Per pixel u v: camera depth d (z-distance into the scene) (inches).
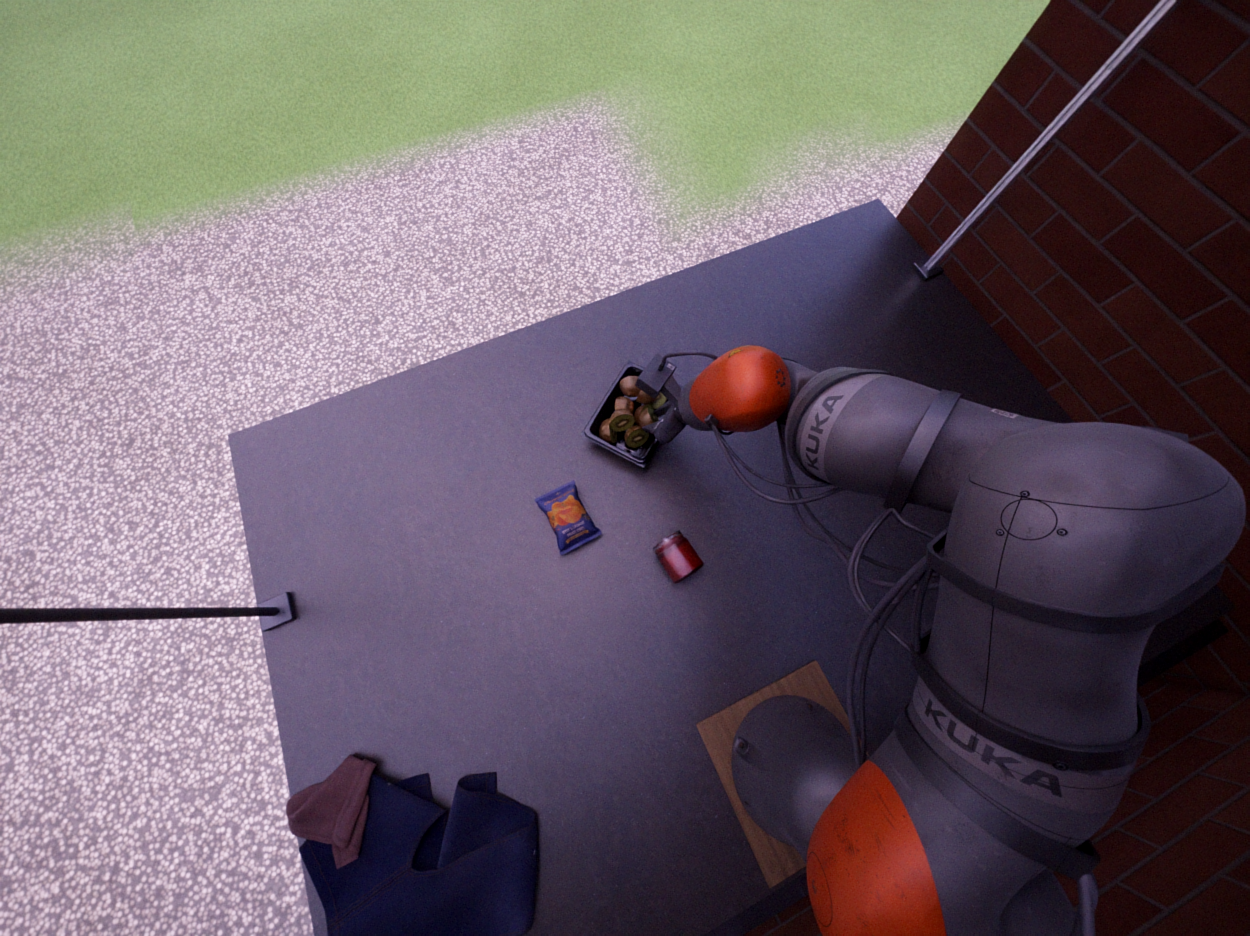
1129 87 30.67
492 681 31.33
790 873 27.53
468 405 38.63
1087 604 9.71
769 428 38.12
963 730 13.06
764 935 36.89
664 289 43.02
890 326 41.78
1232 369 31.43
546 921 26.93
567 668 31.66
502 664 31.71
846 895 14.64
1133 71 30.22
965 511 11.68
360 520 35.14
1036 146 32.21
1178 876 27.47
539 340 40.94
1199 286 31.32
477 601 33.14
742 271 43.85
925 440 14.94
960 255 45.72
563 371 39.86
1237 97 26.86
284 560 34.04
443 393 39.01
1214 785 31.89
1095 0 30.54
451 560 34.14
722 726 30.20
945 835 13.09
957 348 41.02
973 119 39.93
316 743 29.97
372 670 31.51
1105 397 39.02
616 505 35.72
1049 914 13.60
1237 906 24.79
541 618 32.78
